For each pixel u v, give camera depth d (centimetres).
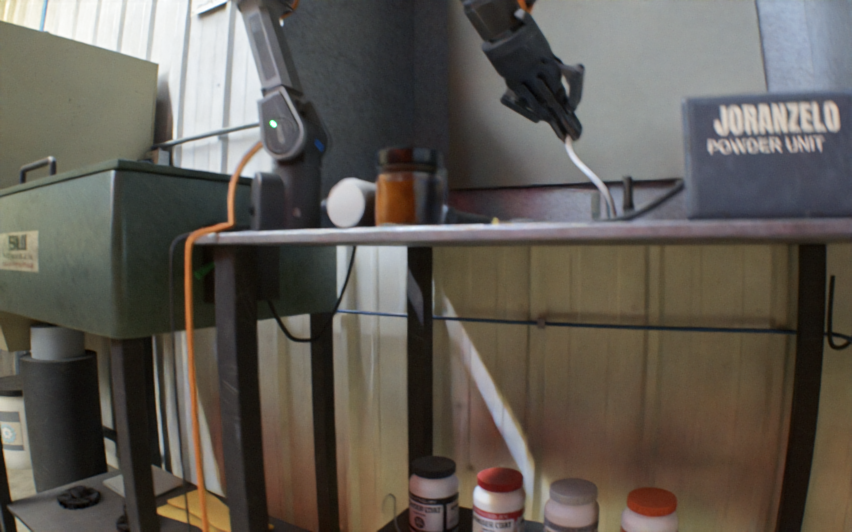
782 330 79.0
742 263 85.2
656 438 91.6
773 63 78.3
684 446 89.3
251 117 142.4
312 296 100.1
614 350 96.2
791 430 73.8
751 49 78.5
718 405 86.9
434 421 112.7
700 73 82.9
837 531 74.4
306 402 132.4
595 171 92.2
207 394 151.8
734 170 36.6
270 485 139.5
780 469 80.8
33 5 233.6
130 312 66.2
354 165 93.3
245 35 144.6
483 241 52.9
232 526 64.7
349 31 91.4
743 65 79.3
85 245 68.7
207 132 145.6
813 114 33.6
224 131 141.9
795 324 80.7
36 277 78.2
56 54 128.5
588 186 94.6
